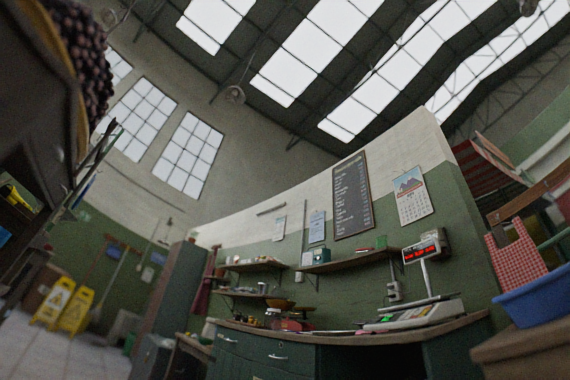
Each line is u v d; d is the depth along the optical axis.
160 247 2.587
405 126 1.853
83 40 0.538
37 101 0.261
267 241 1.847
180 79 6.350
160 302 1.271
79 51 0.508
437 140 1.507
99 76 0.659
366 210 1.460
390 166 1.653
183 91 6.124
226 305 1.281
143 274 1.951
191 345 0.652
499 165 2.007
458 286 0.622
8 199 0.414
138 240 2.415
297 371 0.330
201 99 6.406
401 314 0.473
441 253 0.811
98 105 0.686
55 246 1.330
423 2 6.917
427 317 0.387
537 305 0.224
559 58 7.038
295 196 2.175
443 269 0.754
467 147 2.004
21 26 0.297
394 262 0.973
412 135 1.724
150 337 0.746
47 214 0.429
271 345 0.469
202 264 2.069
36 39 0.322
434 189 1.228
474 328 0.356
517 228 0.608
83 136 0.538
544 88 6.930
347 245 1.299
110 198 2.656
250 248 1.896
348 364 0.365
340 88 7.477
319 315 0.866
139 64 5.563
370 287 0.901
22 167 0.289
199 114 5.957
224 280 1.587
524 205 0.685
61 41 0.435
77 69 0.508
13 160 0.287
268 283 1.340
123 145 3.761
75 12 0.538
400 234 1.123
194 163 4.765
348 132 8.217
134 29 6.207
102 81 0.673
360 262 1.065
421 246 0.854
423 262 0.771
